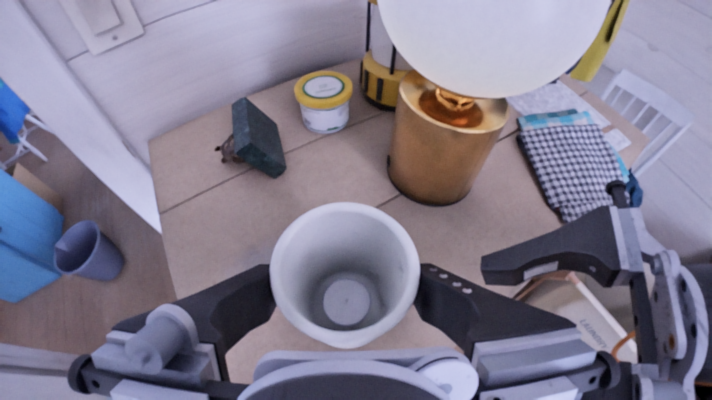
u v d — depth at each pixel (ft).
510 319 0.286
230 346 0.359
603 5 0.319
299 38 1.262
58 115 0.809
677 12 2.187
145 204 1.397
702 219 2.843
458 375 0.171
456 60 0.442
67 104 0.807
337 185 0.980
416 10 0.406
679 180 3.009
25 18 0.543
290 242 0.501
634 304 0.340
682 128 2.586
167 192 0.968
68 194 5.194
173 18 0.880
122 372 0.209
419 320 0.735
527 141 1.049
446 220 0.905
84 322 3.700
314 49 1.357
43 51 0.639
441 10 0.376
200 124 1.173
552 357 0.220
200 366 0.220
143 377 0.210
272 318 0.737
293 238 0.506
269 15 1.092
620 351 2.003
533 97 1.290
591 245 0.405
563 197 0.901
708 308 0.223
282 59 1.306
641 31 2.676
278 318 0.738
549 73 0.423
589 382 0.217
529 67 0.404
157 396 0.192
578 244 0.420
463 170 0.770
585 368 0.216
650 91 2.740
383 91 1.113
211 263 0.821
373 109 1.205
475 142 0.671
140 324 0.261
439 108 0.682
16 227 3.357
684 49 2.313
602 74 3.475
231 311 0.367
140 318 0.273
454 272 0.809
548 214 0.916
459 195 0.902
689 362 0.231
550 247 0.448
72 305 3.837
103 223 4.778
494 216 0.913
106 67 0.854
